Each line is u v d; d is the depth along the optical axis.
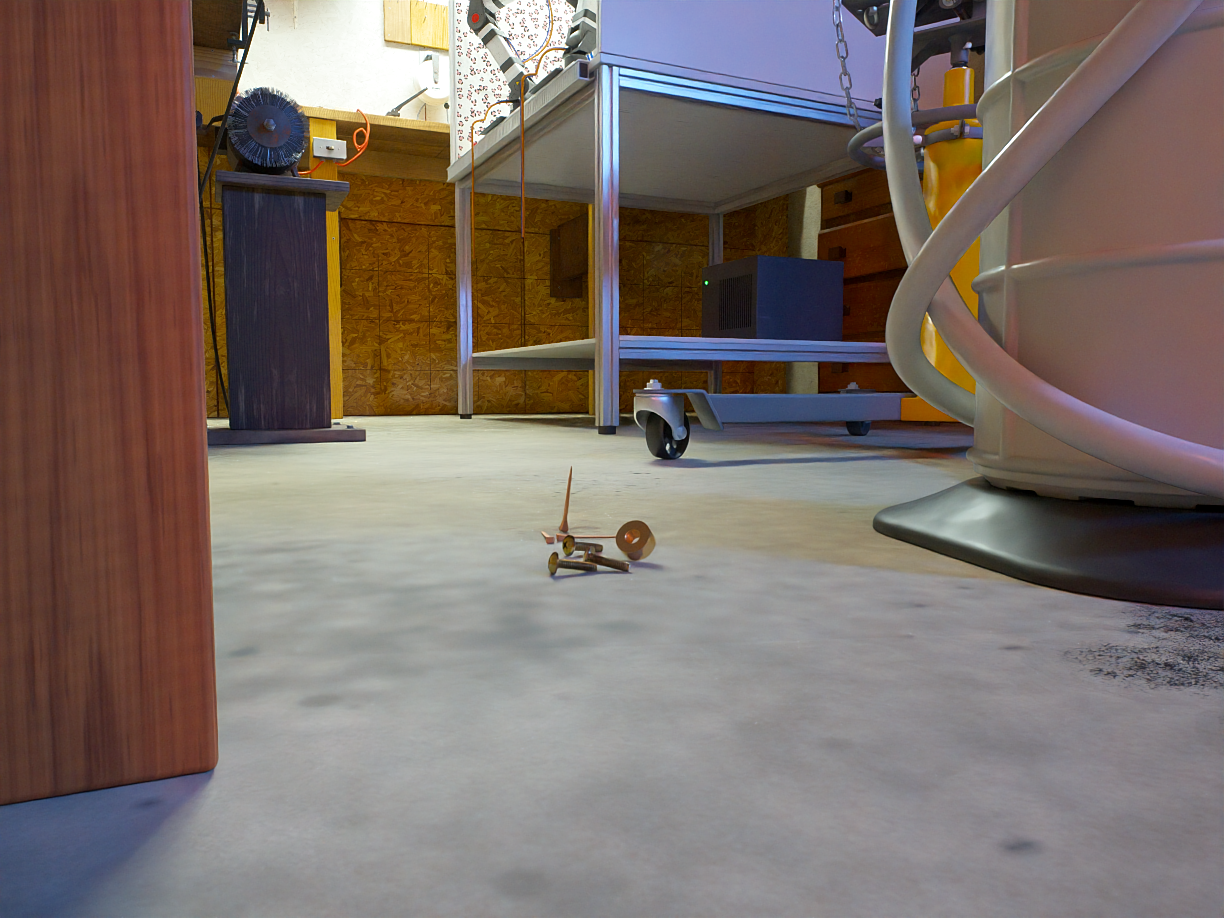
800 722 0.284
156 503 0.236
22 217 0.219
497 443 1.739
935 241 0.568
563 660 0.349
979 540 0.542
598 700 0.304
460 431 2.232
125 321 0.230
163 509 0.237
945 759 0.256
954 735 0.273
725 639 0.378
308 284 1.809
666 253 4.052
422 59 3.533
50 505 0.226
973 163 1.371
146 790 0.236
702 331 2.730
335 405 3.122
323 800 0.231
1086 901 0.185
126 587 0.234
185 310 0.236
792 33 2.205
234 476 1.087
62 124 0.221
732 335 2.582
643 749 0.263
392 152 3.473
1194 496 0.489
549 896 0.187
